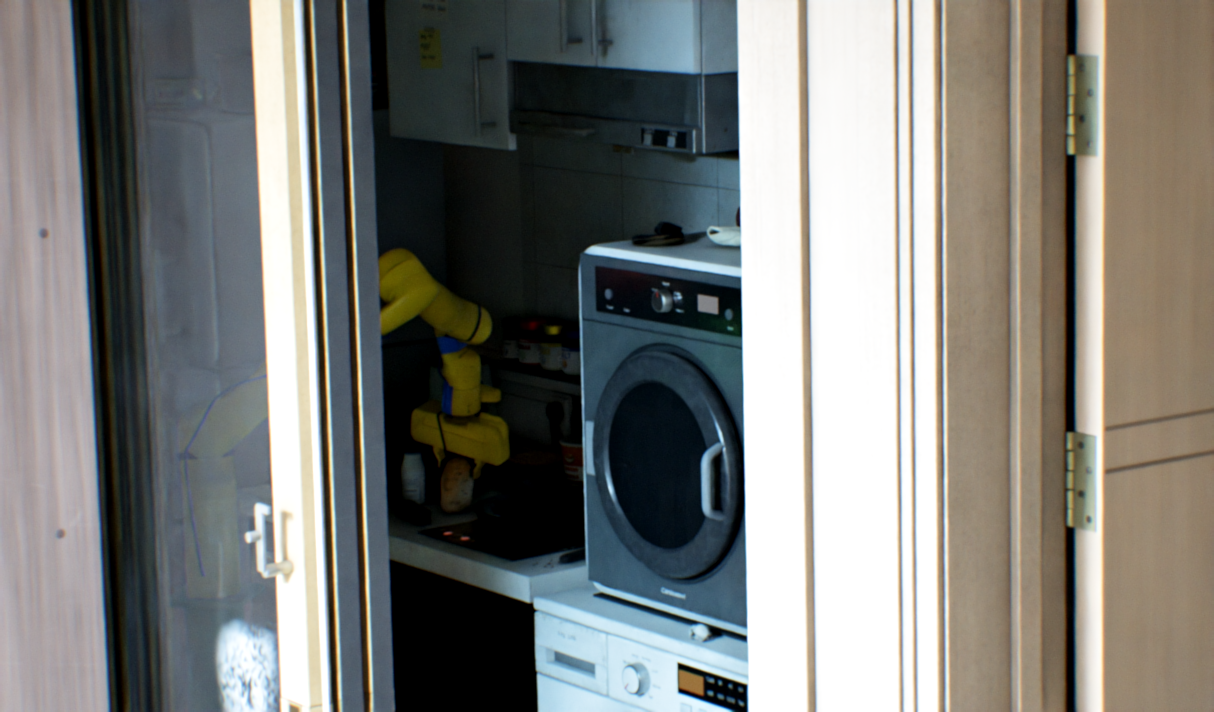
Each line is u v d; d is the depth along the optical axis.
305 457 3.701
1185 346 2.856
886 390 2.777
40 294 3.986
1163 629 2.885
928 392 2.747
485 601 5.366
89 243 4.123
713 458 4.745
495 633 5.353
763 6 2.851
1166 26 2.790
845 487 2.858
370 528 3.772
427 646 5.535
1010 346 2.783
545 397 6.112
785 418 2.897
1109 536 2.829
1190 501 2.885
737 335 4.736
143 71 3.917
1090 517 2.830
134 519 4.217
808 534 2.899
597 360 5.040
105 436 4.192
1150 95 2.790
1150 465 2.848
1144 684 2.879
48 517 4.031
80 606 4.075
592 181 6.102
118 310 4.050
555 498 5.649
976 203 2.738
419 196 6.232
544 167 6.227
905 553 2.791
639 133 5.444
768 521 2.936
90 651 4.092
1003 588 2.817
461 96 5.878
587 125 5.565
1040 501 2.815
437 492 5.839
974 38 2.713
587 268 5.032
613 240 6.069
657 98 5.426
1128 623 2.857
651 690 4.926
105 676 4.111
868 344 2.789
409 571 5.554
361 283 3.721
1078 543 2.850
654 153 5.930
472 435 5.663
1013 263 2.767
